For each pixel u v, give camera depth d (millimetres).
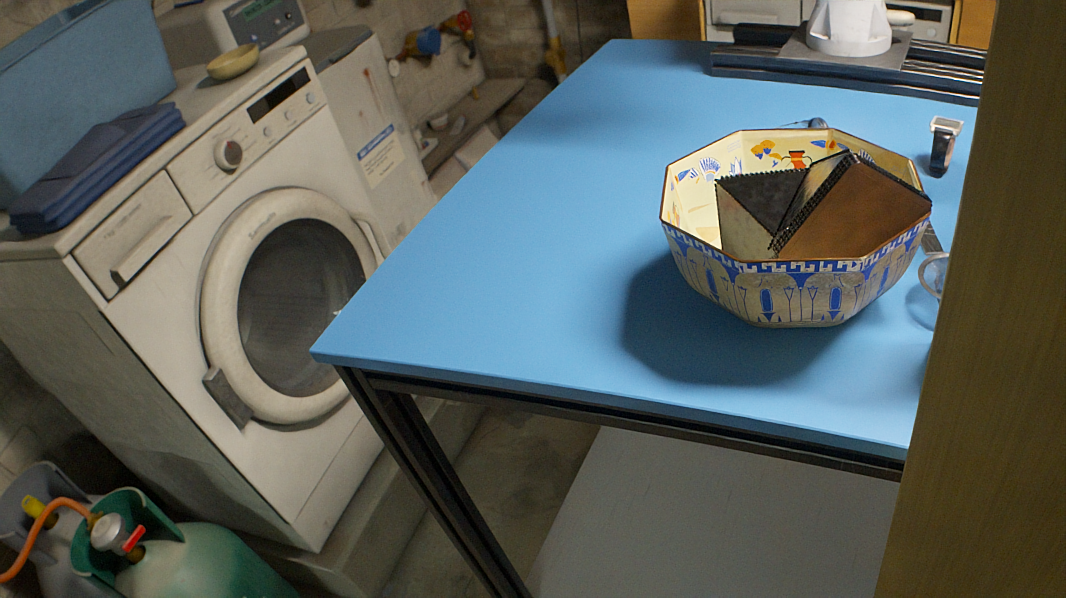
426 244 742
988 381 389
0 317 864
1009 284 330
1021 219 298
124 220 765
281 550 1418
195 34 1040
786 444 628
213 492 1266
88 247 722
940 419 426
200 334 973
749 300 552
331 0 1526
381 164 1435
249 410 1085
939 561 560
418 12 1863
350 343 657
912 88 894
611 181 791
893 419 581
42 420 1125
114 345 855
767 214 568
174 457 1165
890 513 1330
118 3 752
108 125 728
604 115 892
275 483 1219
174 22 1018
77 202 694
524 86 2329
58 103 734
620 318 654
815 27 881
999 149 272
